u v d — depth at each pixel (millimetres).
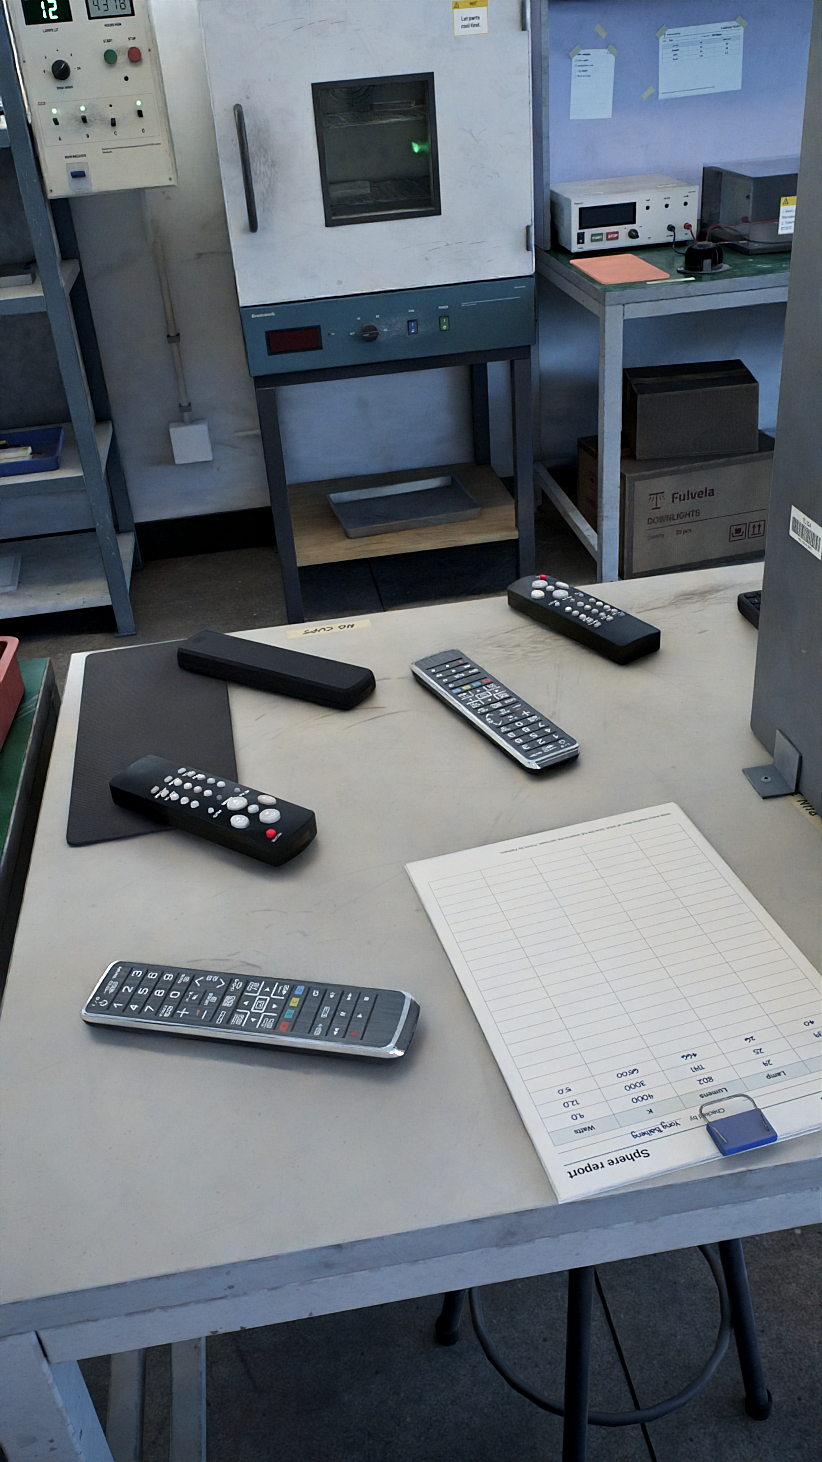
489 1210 613
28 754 1042
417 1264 624
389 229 2494
